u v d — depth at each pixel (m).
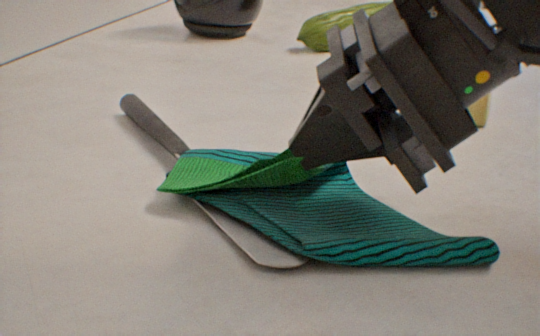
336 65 0.610
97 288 0.561
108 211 0.660
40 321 0.524
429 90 0.597
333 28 0.677
